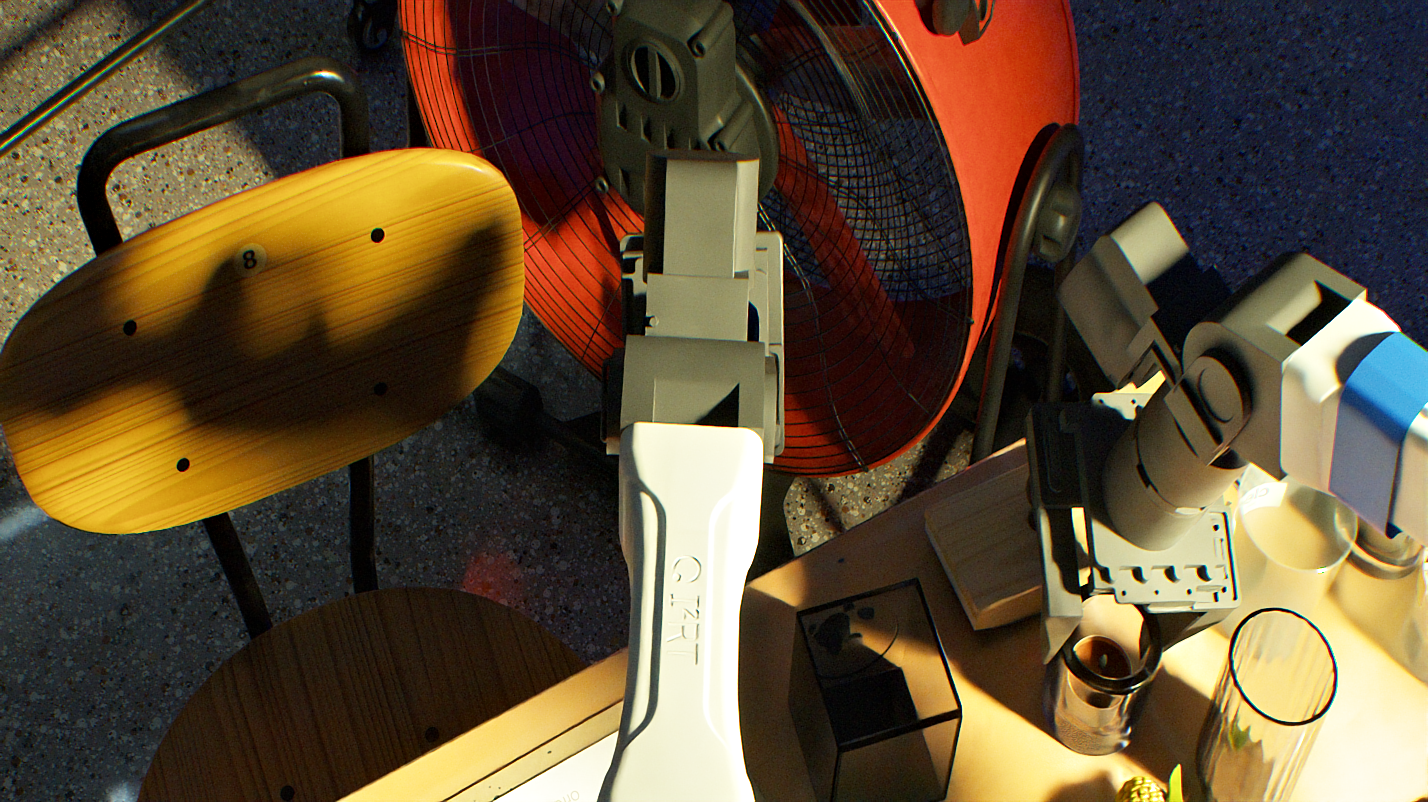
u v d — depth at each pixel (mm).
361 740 1557
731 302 953
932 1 1617
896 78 1787
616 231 2157
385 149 2456
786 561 2119
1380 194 2423
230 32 2554
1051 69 1750
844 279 2011
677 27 1709
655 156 963
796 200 1990
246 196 1315
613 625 2154
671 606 841
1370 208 2413
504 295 1424
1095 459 1091
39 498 1377
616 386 923
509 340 1453
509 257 1402
